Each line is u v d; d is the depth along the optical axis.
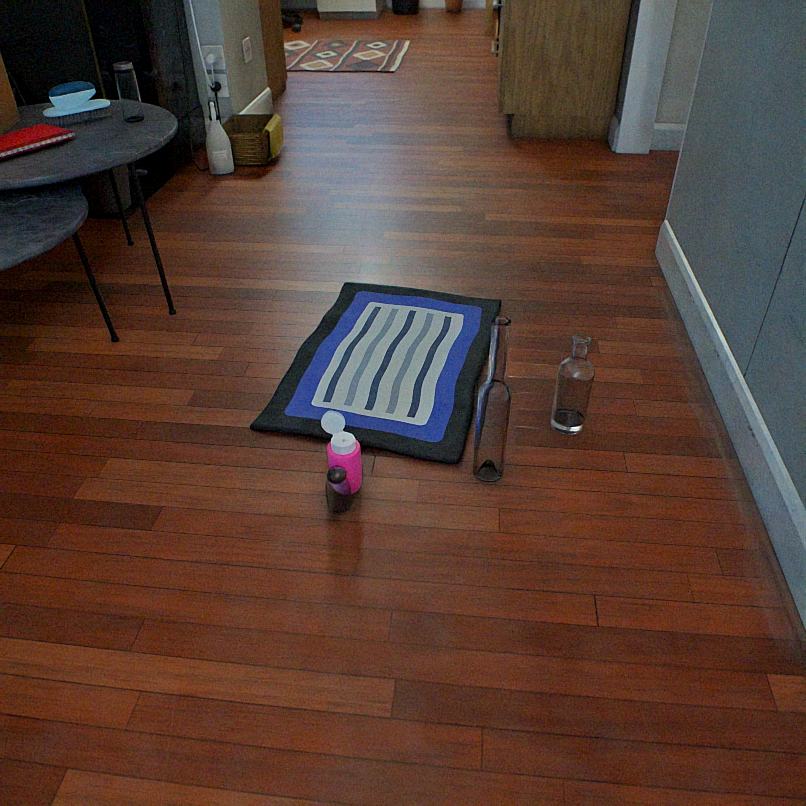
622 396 1.411
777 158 1.186
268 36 3.123
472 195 2.289
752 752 0.834
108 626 0.990
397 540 1.115
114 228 2.114
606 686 0.909
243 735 0.862
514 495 1.192
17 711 0.886
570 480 1.220
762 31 1.270
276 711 0.887
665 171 2.467
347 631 0.982
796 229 1.102
